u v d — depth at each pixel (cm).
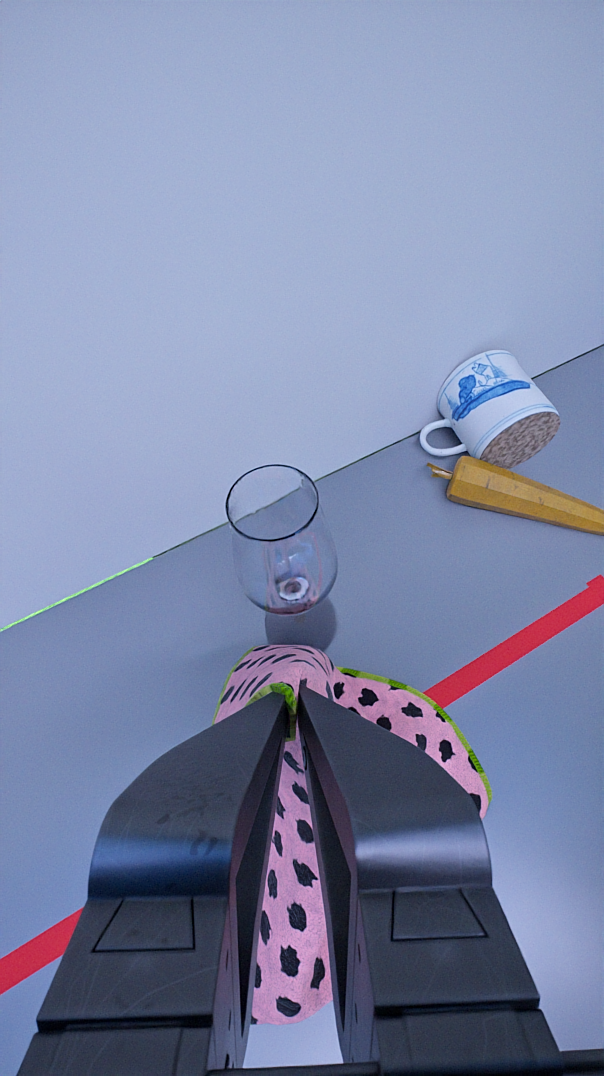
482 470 29.5
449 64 16.9
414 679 25.7
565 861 20.8
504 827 21.7
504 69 18.0
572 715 24.1
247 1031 7.7
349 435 31.7
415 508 32.0
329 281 21.5
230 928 6.0
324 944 19.3
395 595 28.5
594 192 25.5
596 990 18.5
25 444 20.2
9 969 20.1
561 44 18.3
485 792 22.0
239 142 15.5
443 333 28.3
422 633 27.1
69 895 21.4
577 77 19.7
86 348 18.3
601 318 36.4
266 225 18.1
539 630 26.7
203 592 29.6
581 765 22.9
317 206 18.5
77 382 19.2
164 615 28.9
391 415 32.3
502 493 29.1
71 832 22.8
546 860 20.9
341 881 8.7
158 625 28.5
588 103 21.0
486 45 17.0
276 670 14.3
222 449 26.6
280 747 11.5
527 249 26.3
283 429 27.8
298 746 14.9
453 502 32.0
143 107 13.7
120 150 14.2
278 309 21.3
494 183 21.8
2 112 12.3
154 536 29.6
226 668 26.8
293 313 21.8
